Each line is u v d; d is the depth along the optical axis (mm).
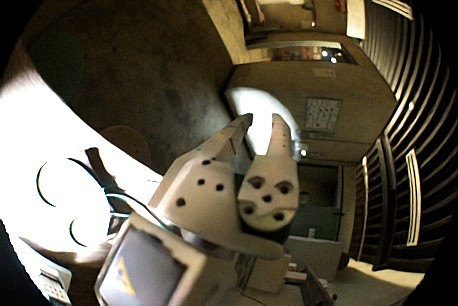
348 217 1842
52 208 91
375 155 2052
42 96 74
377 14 713
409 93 757
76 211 136
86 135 163
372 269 753
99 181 182
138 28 720
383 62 1251
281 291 759
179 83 1241
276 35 2567
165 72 1073
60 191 114
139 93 894
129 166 247
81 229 136
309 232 1994
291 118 1873
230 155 98
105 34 515
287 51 6343
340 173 2328
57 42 127
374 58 1528
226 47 1939
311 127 1854
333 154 2209
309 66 1612
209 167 59
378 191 1714
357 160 2065
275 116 102
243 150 2894
